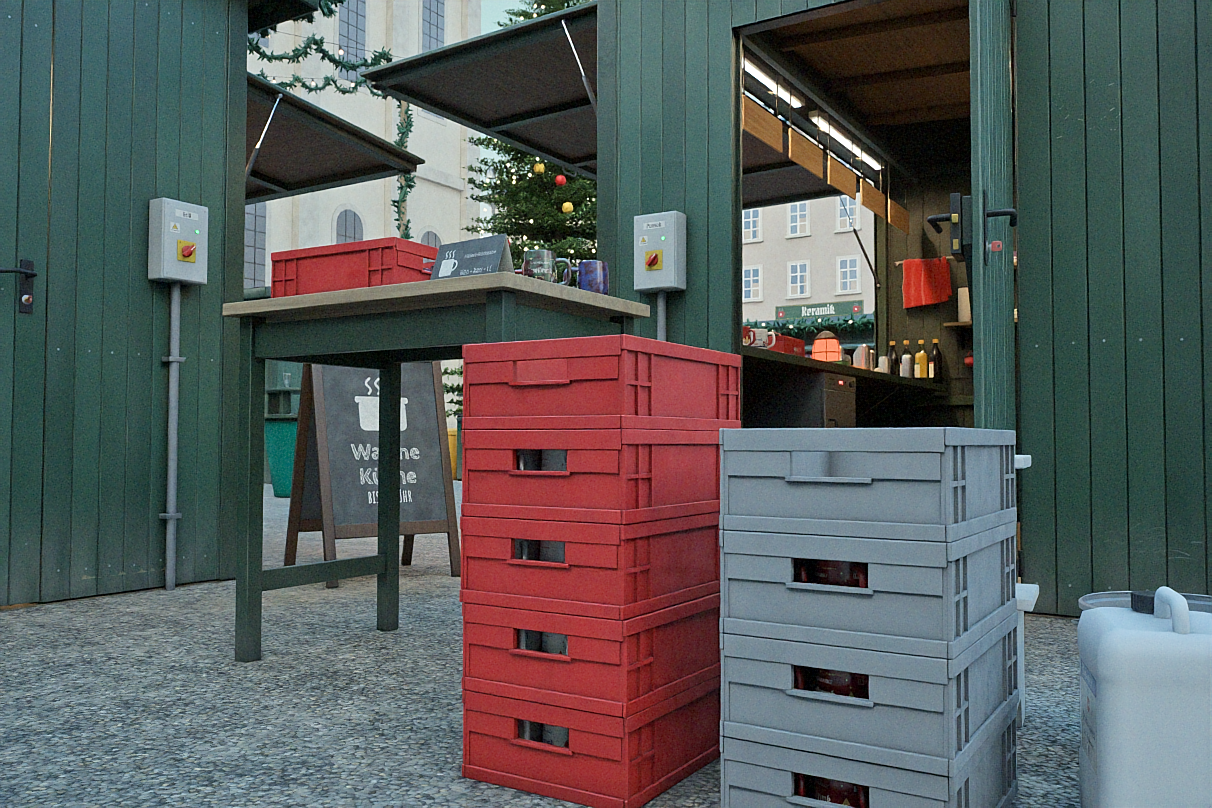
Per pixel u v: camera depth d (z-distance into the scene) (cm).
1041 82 300.1
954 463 119.0
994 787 135.9
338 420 366.9
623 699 138.6
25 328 308.2
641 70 377.3
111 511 330.7
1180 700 118.3
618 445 139.9
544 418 146.9
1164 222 281.4
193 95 359.6
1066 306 294.4
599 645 140.9
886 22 507.1
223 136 370.5
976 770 126.7
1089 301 291.1
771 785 126.2
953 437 116.7
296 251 238.1
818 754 122.8
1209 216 275.4
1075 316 293.0
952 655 114.3
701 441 160.1
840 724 121.7
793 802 124.4
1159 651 119.3
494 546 151.4
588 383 143.7
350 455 366.3
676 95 368.3
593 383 143.2
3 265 302.9
